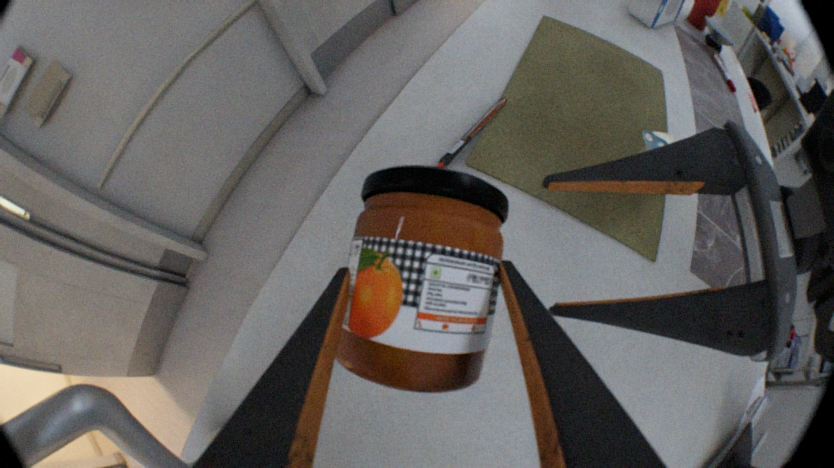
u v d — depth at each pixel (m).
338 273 0.103
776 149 0.841
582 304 0.092
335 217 0.305
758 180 0.062
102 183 0.770
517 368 0.225
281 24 1.220
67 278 0.628
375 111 1.696
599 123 0.292
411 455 0.209
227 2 0.948
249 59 1.293
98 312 0.835
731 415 0.120
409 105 0.343
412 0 2.073
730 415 0.121
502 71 0.344
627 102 0.297
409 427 0.221
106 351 0.893
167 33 0.779
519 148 0.296
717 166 0.079
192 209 1.432
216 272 1.495
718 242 0.212
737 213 0.082
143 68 0.771
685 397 0.164
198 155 1.318
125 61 0.664
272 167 1.681
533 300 0.080
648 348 0.201
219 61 1.133
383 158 0.321
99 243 0.850
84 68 0.484
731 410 0.123
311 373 0.064
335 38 1.717
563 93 0.315
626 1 0.401
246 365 0.261
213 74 1.147
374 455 0.213
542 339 0.066
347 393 0.240
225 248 1.540
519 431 0.202
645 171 0.097
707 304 0.067
